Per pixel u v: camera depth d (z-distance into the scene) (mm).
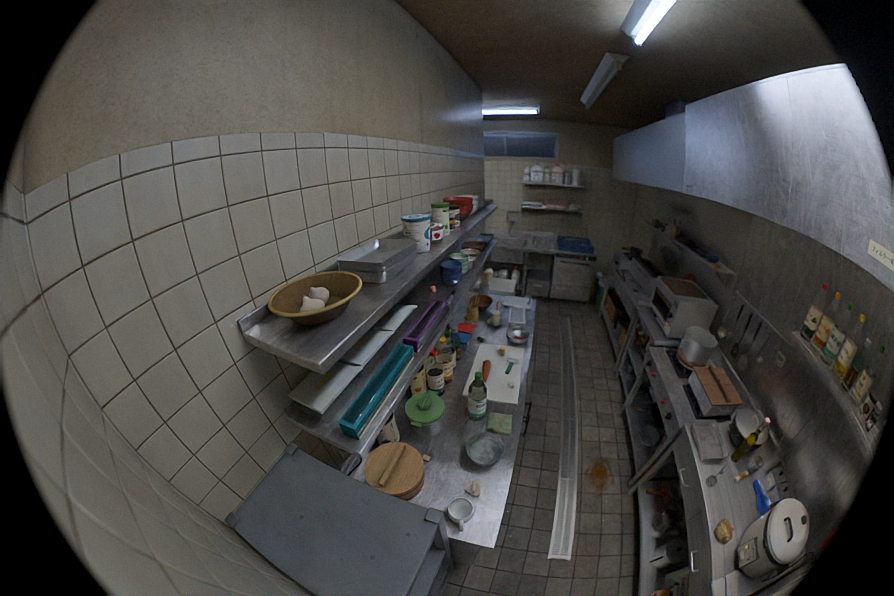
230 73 292
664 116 1852
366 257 749
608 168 3212
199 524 196
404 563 335
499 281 2413
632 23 581
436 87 1187
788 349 588
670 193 2158
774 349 703
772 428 556
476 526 668
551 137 3367
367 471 765
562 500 1317
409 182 1094
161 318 280
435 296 1169
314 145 572
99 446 79
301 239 597
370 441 534
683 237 1810
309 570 286
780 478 326
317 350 407
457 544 669
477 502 752
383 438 904
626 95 1609
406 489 711
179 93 214
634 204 3282
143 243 236
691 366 1222
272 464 510
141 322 241
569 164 3397
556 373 2462
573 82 1601
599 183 3357
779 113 259
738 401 800
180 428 292
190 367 334
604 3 534
